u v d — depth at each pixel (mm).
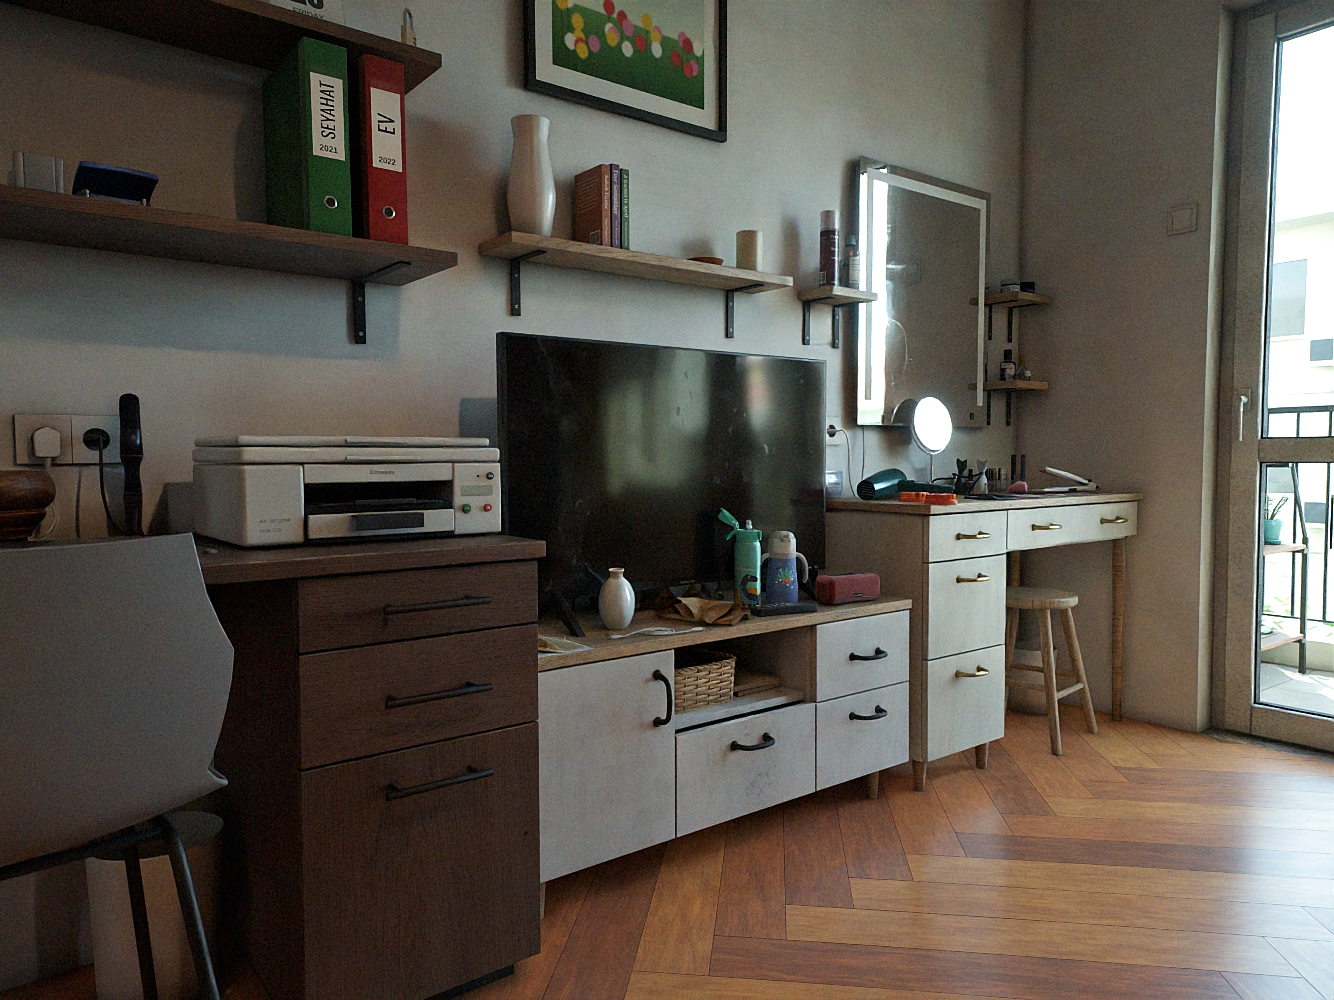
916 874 1962
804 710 2124
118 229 1462
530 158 1986
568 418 1953
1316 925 1768
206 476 1531
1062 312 3247
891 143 2900
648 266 2180
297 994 1342
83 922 1639
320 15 1654
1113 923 1765
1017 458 3399
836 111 2740
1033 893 1880
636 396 2061
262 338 1779
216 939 1578
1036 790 2449
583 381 1973
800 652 2168
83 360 1604
